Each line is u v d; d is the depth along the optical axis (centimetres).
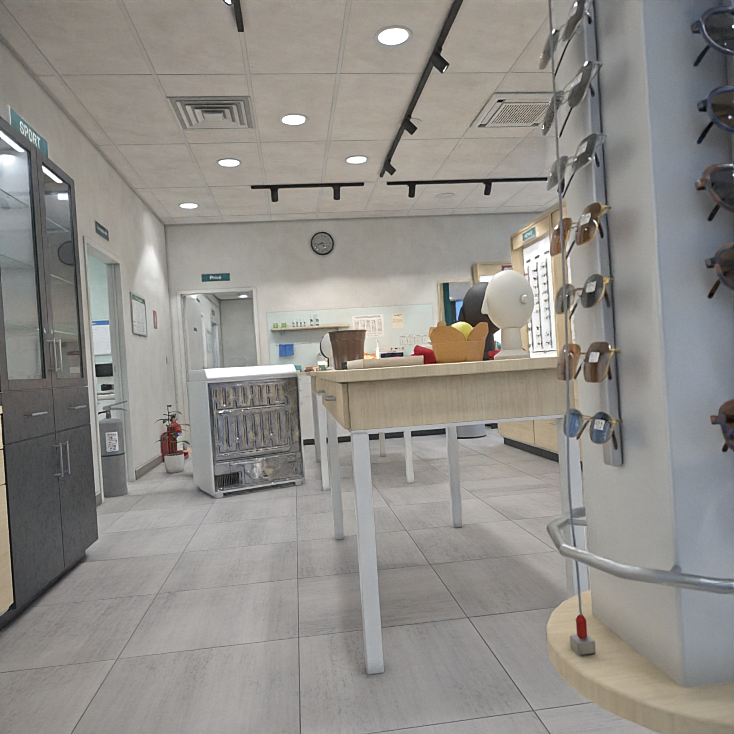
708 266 63.5
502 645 191.7
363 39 368.9
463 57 398.6
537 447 554.1
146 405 623.4
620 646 76.9
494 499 391.9
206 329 1089.1
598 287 70.5
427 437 743.9
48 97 410.6
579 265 83.9
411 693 167.1
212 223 784.0
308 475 527.7
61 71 383.3
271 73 403.3
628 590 76.7
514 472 479.9
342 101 452.4
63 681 186.8
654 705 63.8
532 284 626.3
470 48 387.7
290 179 627.4
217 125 476.6
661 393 67.0
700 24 62.7
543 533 309.8
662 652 70.1
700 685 66.8
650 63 66.2
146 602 249.1
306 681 177.3
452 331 186.1
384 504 398.0
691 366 66.7
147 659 197.9
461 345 186.4
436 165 613.0
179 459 591.9
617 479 77.6
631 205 70.4
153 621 228.9
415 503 395.1
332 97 444.7
